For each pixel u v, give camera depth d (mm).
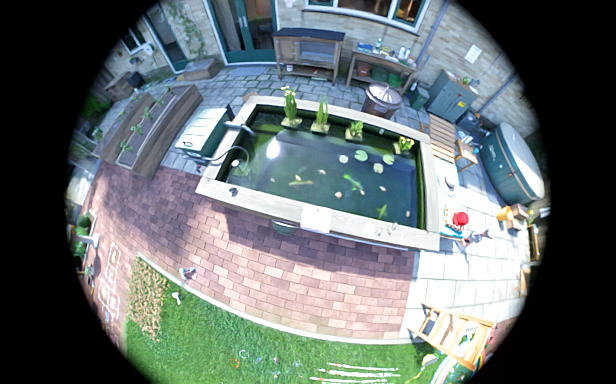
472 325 1174
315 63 2248
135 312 1156
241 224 1723
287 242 1669
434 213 1221
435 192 1296
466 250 1592
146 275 1350
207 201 1811
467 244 1477
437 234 1151
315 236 1696
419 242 1132
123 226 1616
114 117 2750
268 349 1233
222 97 2545
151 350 985
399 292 1462
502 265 1444
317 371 1140
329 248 1651
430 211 1227
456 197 1531
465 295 1362
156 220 1691
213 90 2661
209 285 1460
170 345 1070
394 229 1173
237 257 1592
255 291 1471
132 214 1697
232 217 1749
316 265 1587
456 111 2160
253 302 1427
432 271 1525
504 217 1578
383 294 1463
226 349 1193
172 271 1474
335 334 1315
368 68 2199
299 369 1149
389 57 1807
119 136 1953
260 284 1502
